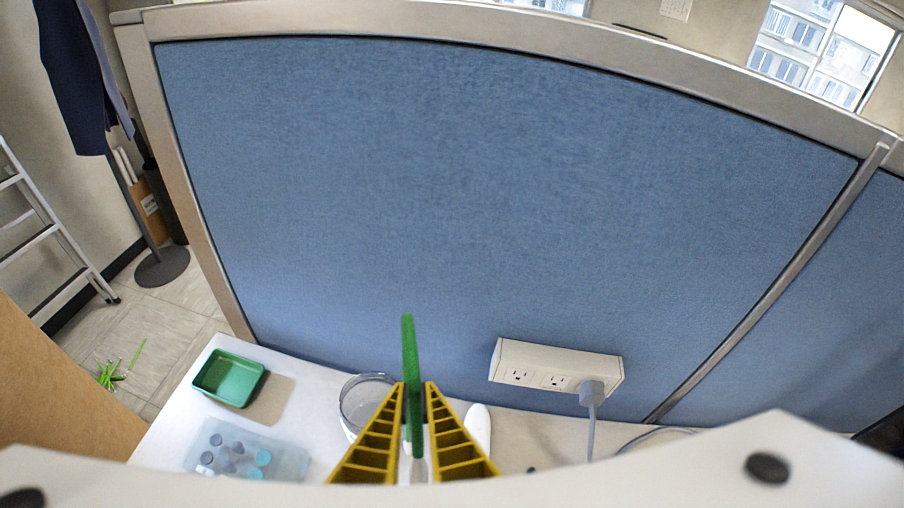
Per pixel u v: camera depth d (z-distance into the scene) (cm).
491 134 26.7
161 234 165.2
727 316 33.6
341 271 39.4
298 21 22.7
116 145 131.9
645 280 32.7
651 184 26.5
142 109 29.5
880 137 19.6
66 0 71.4
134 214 131.3
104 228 133.9
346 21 22.4
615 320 36.8
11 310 47.0
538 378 40.2
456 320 41.1
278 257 40.1
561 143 26.0
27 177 89.3
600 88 22.8
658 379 42.6
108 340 116.6
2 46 73.6
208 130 30.3
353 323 45.4
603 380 38.7
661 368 41.0
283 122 28.7
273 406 42.9
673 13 264.4
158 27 23.7
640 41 19.9
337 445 40.4
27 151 91.7
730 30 258.5
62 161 106.9
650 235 29.4
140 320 127.7
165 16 23.0
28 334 49.4
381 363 50.6
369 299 41.6
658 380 42.8
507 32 21.4
